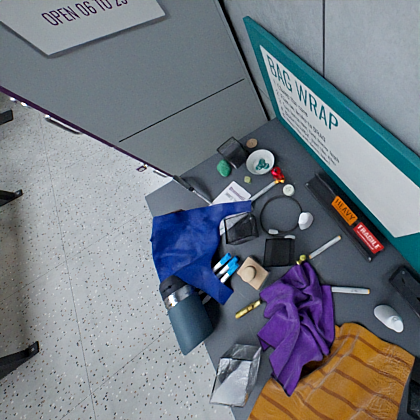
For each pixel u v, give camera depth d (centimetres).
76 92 55.8
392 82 29.2
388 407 46.4
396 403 46.7
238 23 66.0
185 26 61.7
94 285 133.0
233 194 70.7
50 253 142.3
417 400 46.4
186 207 68.9
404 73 26.6
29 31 44.0
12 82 47.4
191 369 113.7
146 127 75.1
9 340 119.6
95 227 150.8
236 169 75.9
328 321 53.8
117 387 110.2
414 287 55.0
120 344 118.8
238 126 106.2
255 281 56.5
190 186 66.8
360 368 49.5
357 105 39.7
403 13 22.2
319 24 34.4
